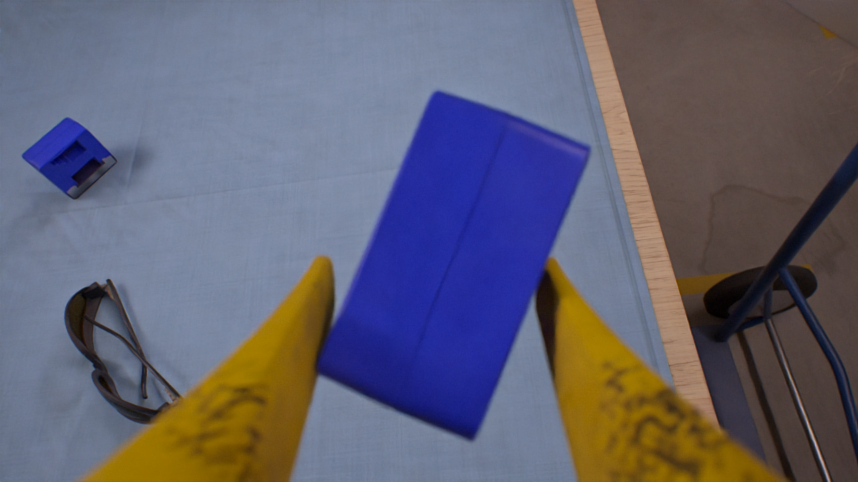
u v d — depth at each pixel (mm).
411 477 407
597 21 586
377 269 99
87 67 649
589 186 497
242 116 586
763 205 1417
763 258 1355
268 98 593
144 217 543
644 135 1555
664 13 1747
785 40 1641
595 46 571
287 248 507
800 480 1139
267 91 598
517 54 577
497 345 96
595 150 513
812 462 1151
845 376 883
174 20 668
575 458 85
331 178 536
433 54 592
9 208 568
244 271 502
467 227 98
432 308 97
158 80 626
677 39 1694
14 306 515
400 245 99
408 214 99
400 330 97
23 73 658
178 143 580
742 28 1681
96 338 490
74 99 628
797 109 1531
